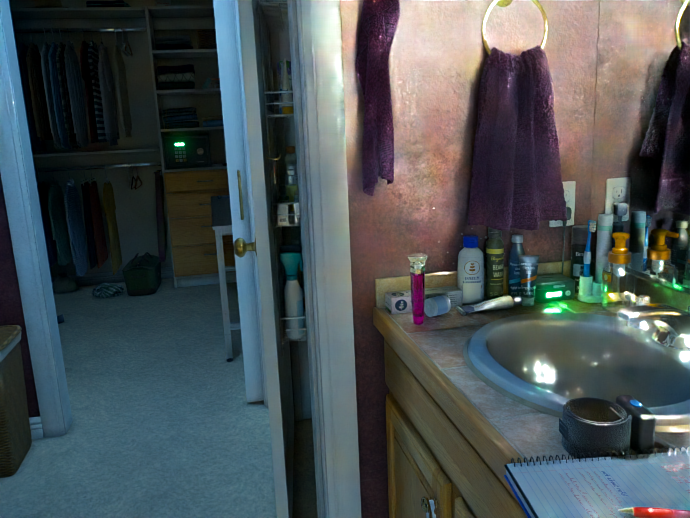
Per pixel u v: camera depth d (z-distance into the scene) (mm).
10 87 2350
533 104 1446
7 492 2254
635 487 730
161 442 2563
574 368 1325
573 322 1332
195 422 2724
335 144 1422
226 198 4439
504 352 1327
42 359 2577
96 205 4850
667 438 873
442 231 1536
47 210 4819
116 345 3744
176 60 5036
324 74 1384
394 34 1380
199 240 4945
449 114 1478
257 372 2844
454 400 1024
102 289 4809
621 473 759
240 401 2911
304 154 1466
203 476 2301
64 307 4608
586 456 823
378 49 1371
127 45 4574
